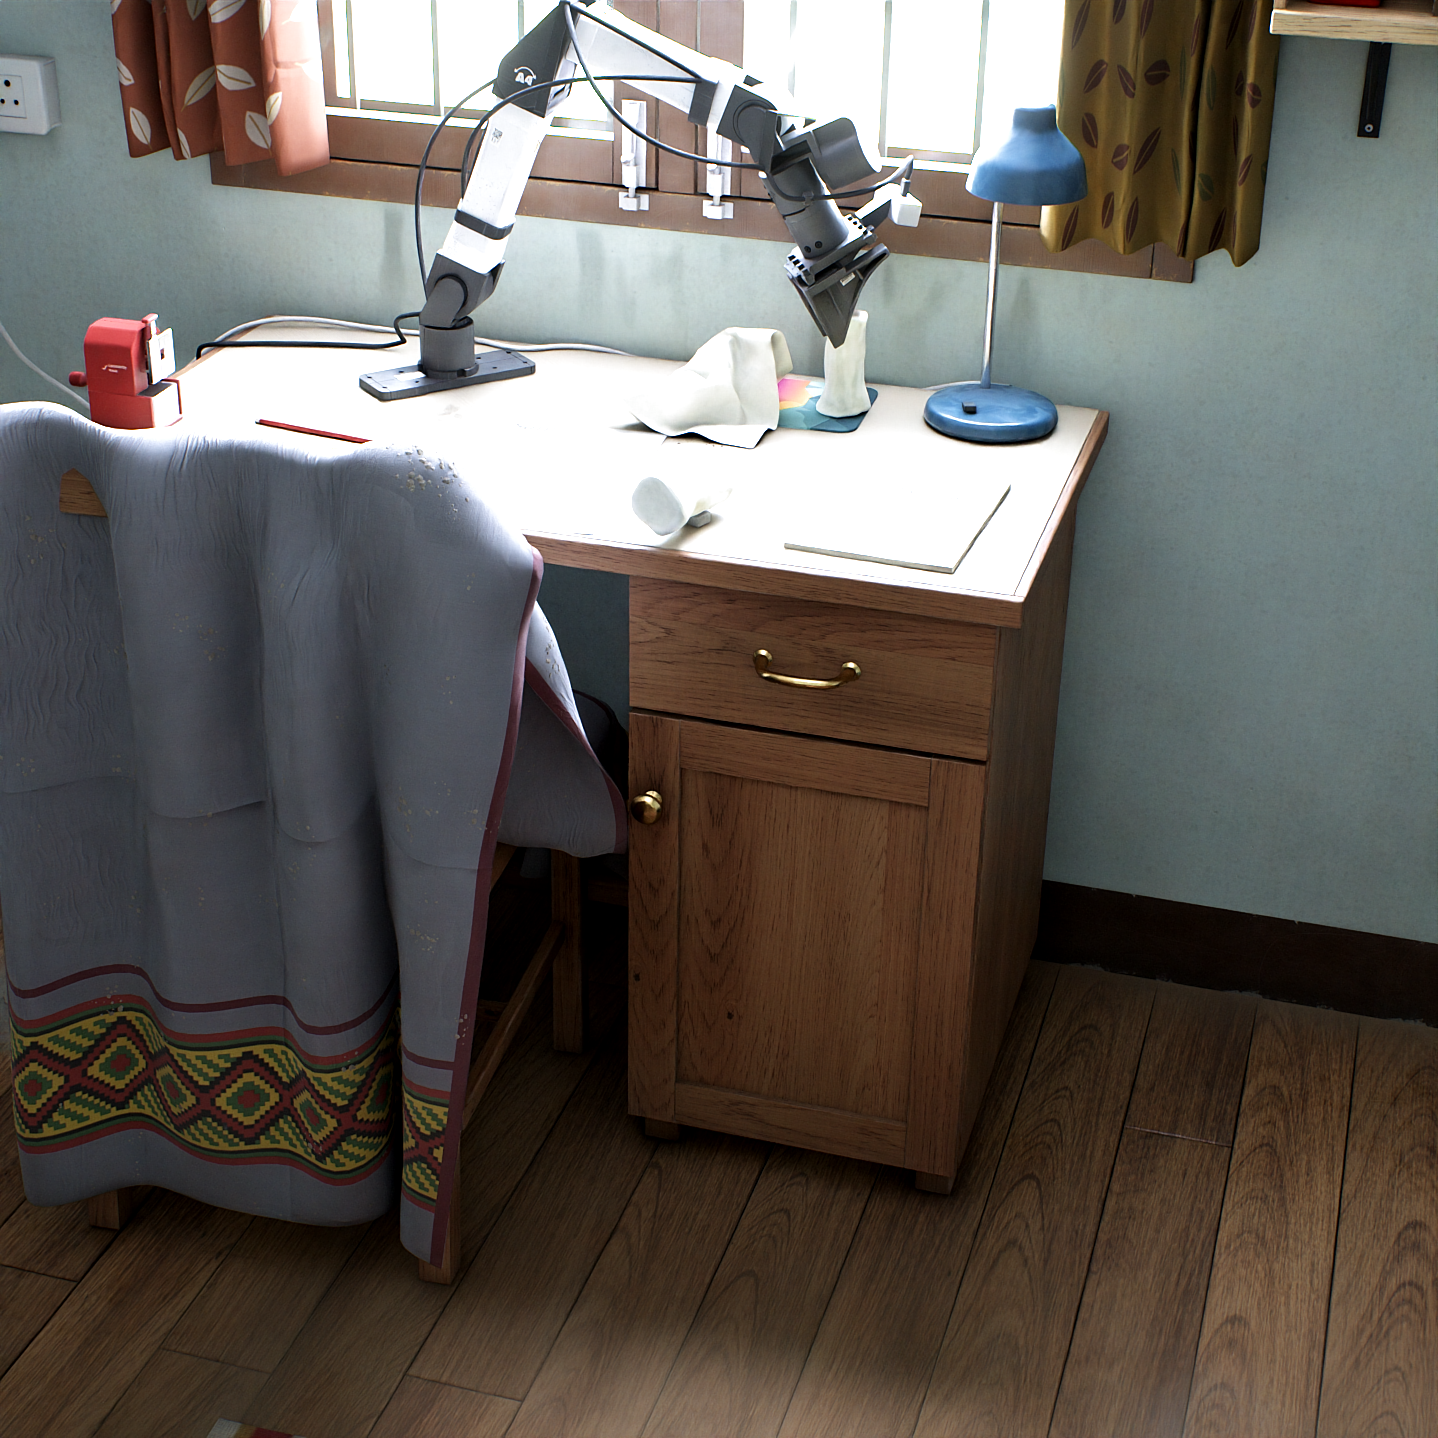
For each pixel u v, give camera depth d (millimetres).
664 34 2674
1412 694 2770
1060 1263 2539
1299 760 2846
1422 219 2536
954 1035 2501
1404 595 2721
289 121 2754
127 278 3015
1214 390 2680
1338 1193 2655
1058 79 2465
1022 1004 2977
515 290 2870
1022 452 2587
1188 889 2964
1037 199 2384
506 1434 2300
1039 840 2887
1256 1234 2589
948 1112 2546
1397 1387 2382
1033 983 3020
